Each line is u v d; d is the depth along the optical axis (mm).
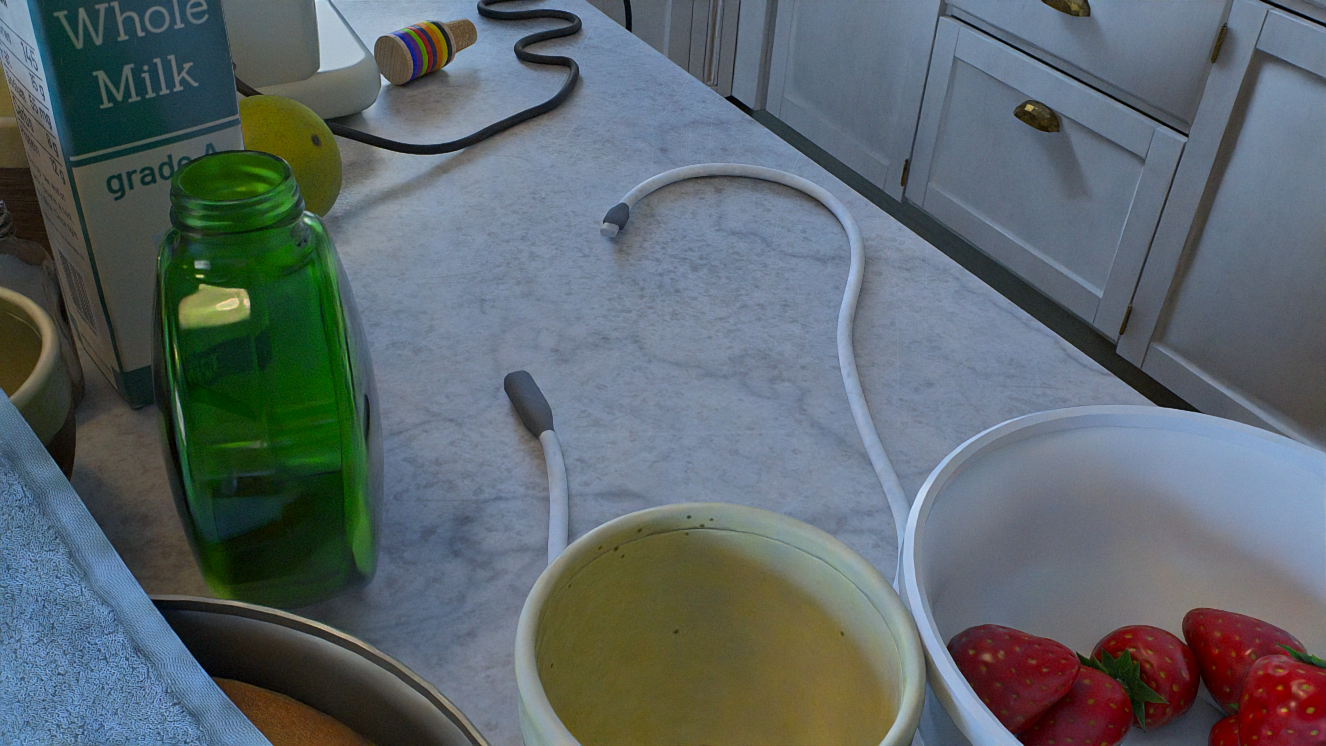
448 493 477
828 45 2482
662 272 617
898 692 320
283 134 582
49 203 479
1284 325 1744
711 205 676
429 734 340
